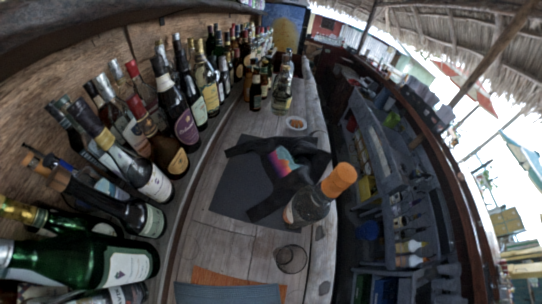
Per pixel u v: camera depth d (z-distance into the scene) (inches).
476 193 11.41
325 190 7.44
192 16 16.01
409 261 17.40
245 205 16.21
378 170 40.15
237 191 17.08
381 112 51.43
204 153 17.28
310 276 11.48
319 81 118.41
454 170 16.73
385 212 32.21
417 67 118.92
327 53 92.72
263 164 19.54
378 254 42.51
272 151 20.90
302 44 53.09
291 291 10.93
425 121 26.36
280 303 9.88
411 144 38.63
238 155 20.12
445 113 18.31
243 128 23.49
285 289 11.01
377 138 42.59
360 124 55.78
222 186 17.19
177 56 9.46
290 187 17.95
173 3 5.78
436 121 21.68
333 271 11.04
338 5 65.23
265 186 17.91
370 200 42.32
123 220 6.16
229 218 15.17
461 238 12.56
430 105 25.05
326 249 12.35
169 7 6.52
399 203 30.65
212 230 14.04
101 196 4.43
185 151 15.79
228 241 13.63
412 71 129.35
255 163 19.68
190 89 13.02
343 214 53.41
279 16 41.53
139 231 7.22
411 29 39.75
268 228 15.08
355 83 61.59
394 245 24.11
